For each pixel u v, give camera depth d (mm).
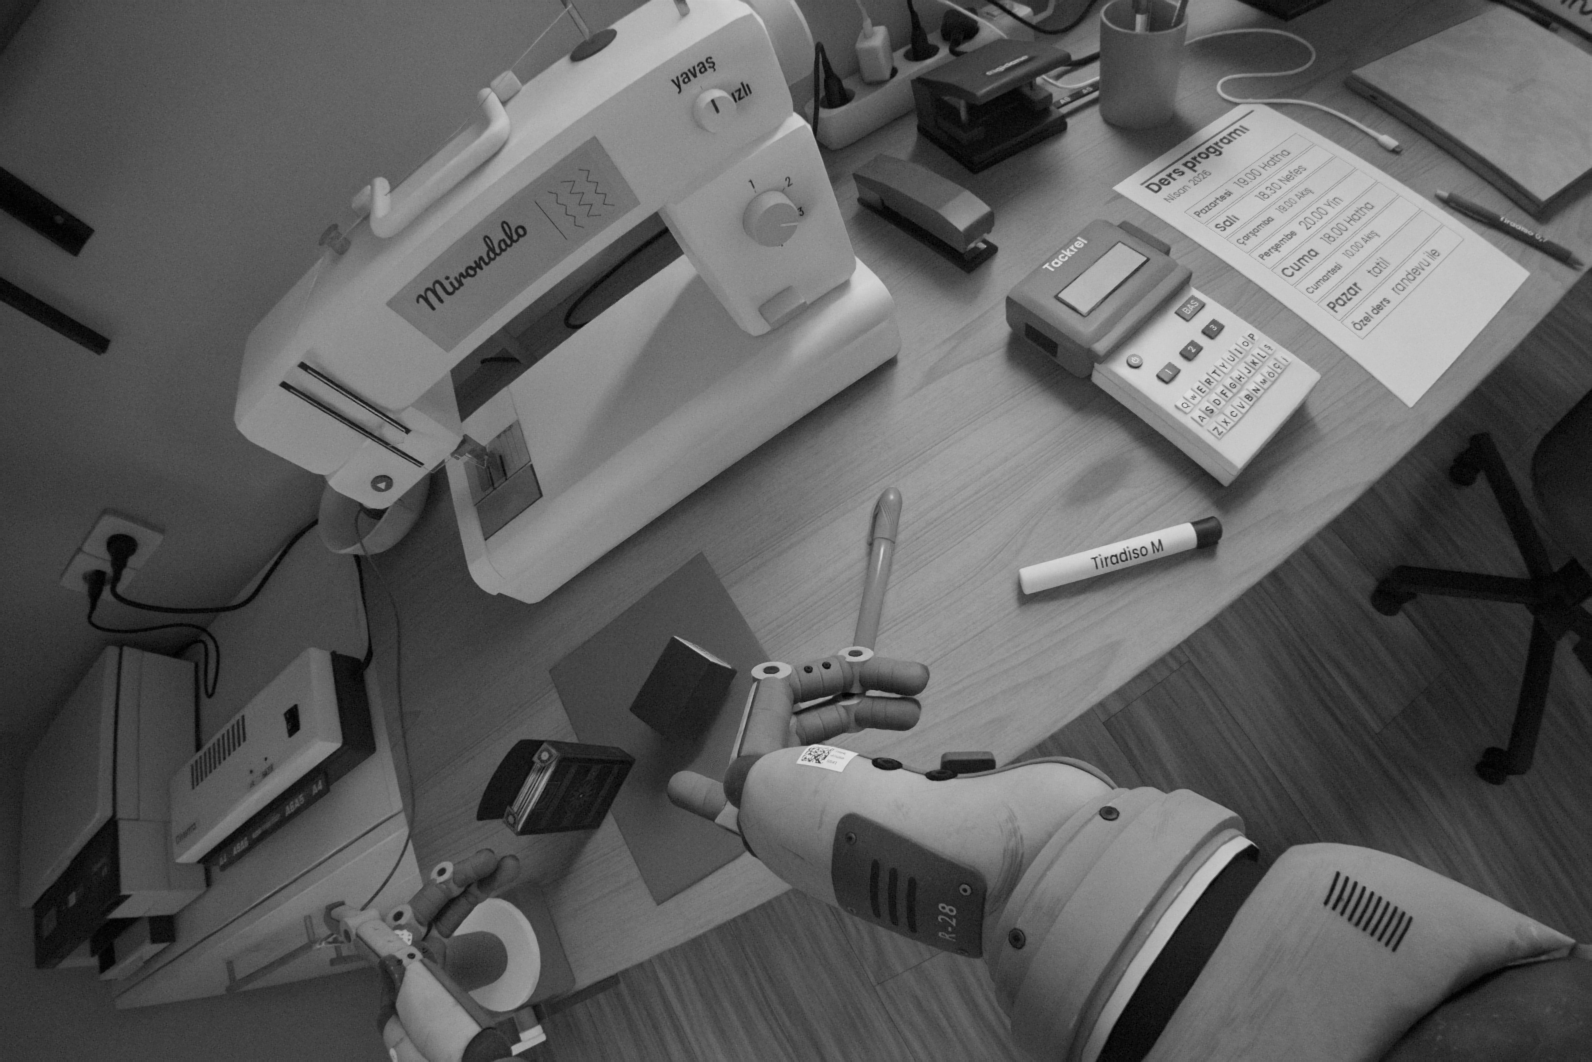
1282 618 906
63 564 537
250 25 319
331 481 330
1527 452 804
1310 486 328
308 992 872
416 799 469
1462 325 315
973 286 463
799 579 425
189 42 302
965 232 430
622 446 420
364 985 982
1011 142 488
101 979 530
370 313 268
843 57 587
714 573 447
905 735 365
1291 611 904
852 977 938
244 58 334
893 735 367
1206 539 331
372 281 261
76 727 561
